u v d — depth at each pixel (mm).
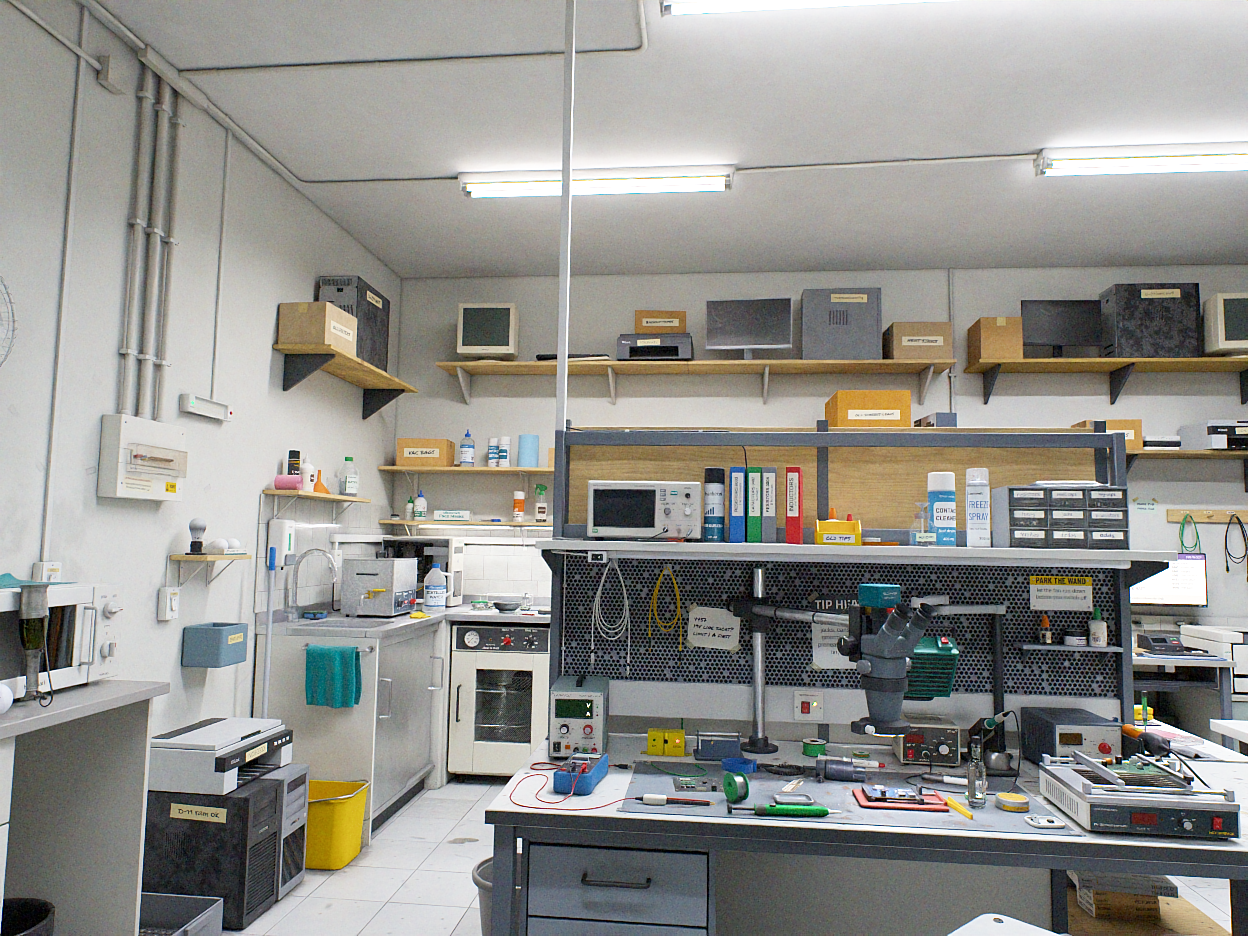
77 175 2631
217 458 3390
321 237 4275
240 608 3566
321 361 3891
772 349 5079
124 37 2812
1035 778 1910
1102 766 1626
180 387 3150
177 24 2735
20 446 2422
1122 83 2982
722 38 2758
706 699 2204
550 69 2958
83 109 2653
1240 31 2672
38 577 2463
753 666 2147
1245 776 1959
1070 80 2969
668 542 2017
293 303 3834
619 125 3348
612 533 2103
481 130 3409
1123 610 2100
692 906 1648
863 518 2256
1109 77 2945
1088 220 4230
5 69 2360
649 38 2765
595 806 1653
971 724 2128
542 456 5177
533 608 4897
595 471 2346
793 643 2210
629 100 3156
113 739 2256
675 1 2573
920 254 4766
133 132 2883
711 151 3556
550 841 1692
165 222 3056
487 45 2820
